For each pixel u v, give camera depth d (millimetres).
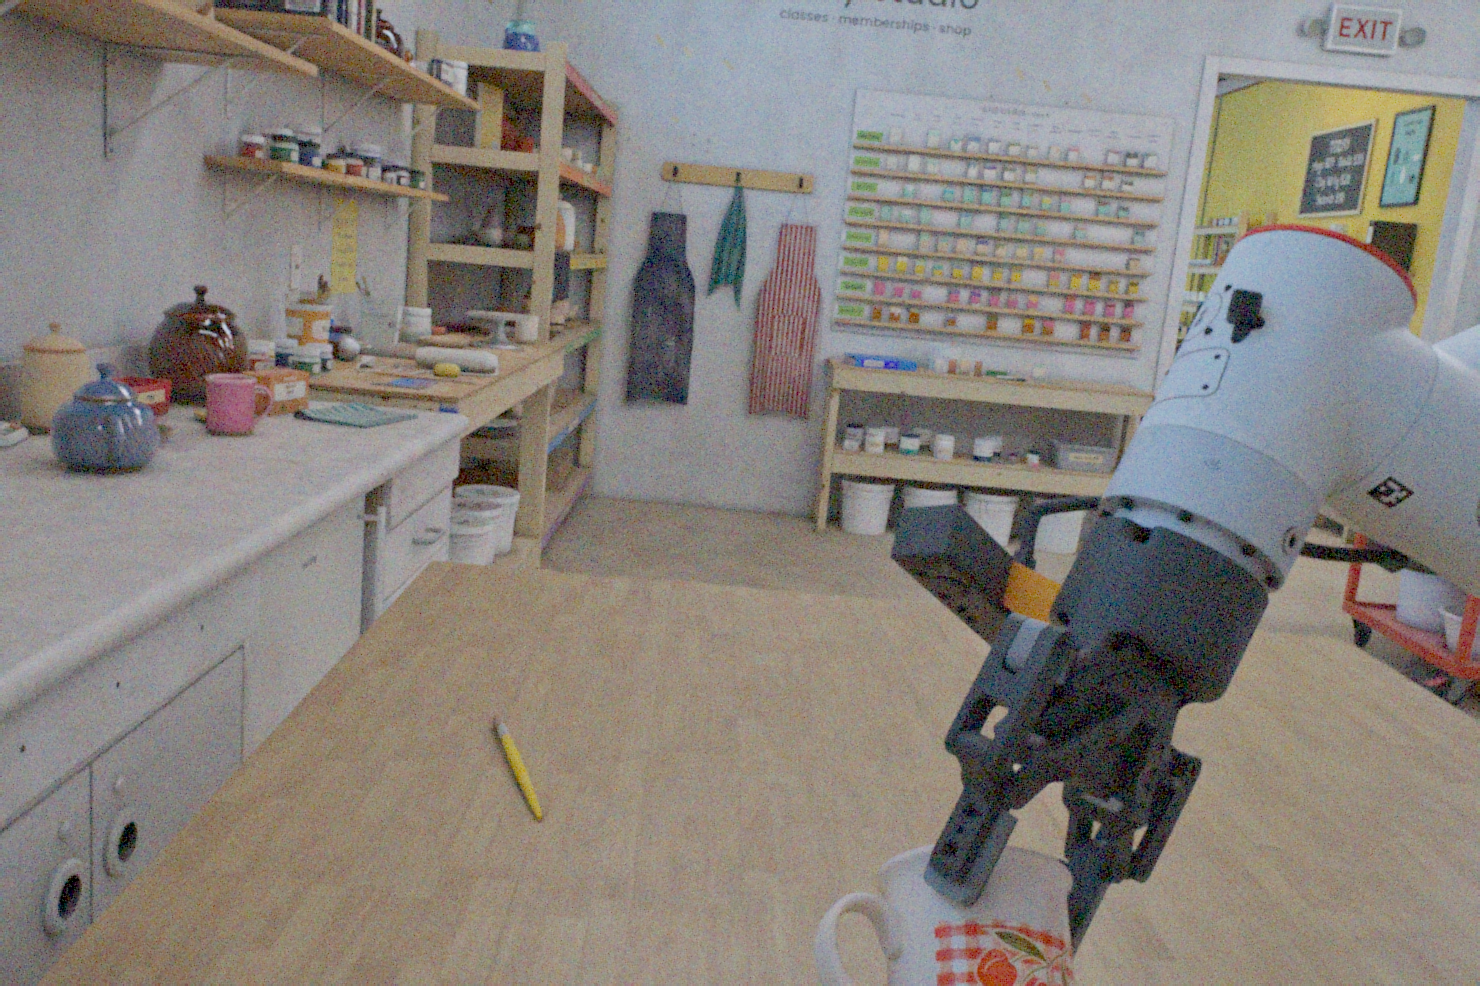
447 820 933
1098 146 5866
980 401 6110
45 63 2024
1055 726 477
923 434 5993
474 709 1155
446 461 2451
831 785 1059
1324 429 490
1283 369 491
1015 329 6031
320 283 2967
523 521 4329
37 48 1998
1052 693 483
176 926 764
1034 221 5935
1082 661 470
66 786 1114
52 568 1246
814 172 5920
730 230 5909
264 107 2936
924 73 5829
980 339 6042
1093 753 470
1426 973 844
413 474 2202
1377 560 582
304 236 3280
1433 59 5783
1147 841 519
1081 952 830
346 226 3611
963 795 462
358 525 2026
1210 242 10749
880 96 5839
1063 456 5843
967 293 6002
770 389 6039
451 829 920
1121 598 479
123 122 2290
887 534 5975
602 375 6116
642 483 6213
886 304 6018
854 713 1235
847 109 5865
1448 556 520
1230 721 1314
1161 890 927
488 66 4186
